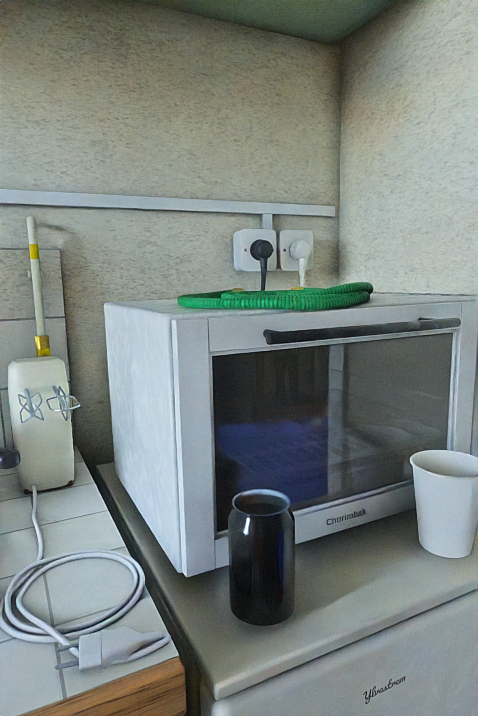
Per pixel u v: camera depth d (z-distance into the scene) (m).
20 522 0.625
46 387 0.693
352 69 1.027
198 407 0.491
